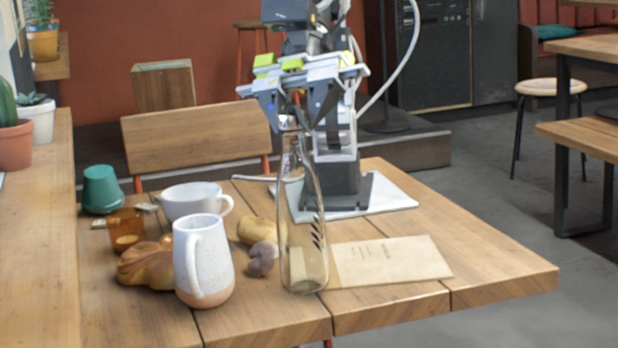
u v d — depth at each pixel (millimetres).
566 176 3413
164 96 3925
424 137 4141
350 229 1341
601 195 3608
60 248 935
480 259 1177
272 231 1251
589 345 2341
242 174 3900
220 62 5204
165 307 1100
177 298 1125
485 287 1100
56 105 4017
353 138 1432
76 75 4960
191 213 1355
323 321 1038
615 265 2868
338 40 1401
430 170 4193
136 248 1223
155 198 1579
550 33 5259
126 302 1125
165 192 1415
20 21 2192
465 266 1157
